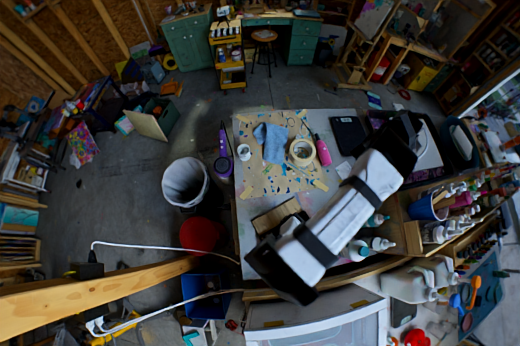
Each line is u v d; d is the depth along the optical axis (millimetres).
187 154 1667
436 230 317
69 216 1351
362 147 391
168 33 1475
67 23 932
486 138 702
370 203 178
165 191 973
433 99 2163
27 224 1081
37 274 940
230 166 695
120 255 1270
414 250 373
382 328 286
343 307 351
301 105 1903
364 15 1243
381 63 1803
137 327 938
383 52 1584
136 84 1889
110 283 360
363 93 2032
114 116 1747
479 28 930
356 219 177
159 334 1010
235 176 686
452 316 392
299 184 677
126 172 1588
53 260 1100
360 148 394
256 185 674
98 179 1549
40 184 1279
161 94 1987
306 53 1949
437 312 369
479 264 471
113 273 418
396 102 2020
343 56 1917
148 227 1395
